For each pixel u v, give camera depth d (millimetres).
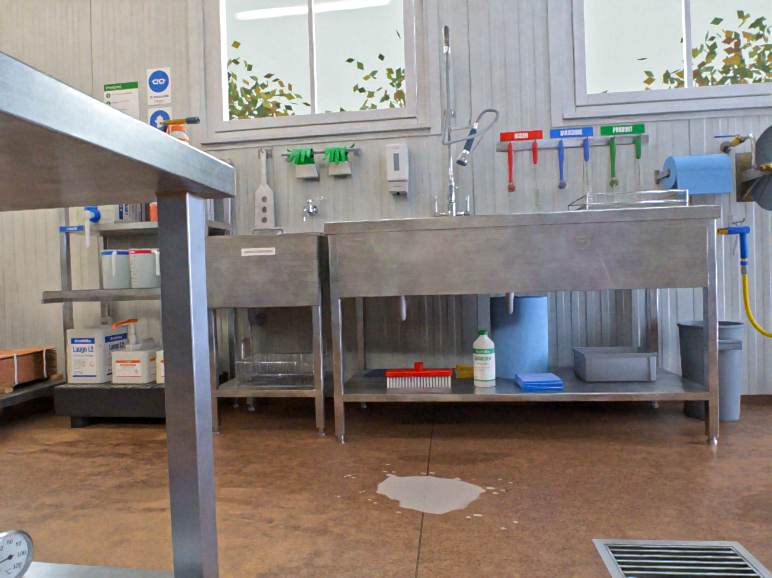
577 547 1198
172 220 585
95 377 2395
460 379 2249
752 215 2372
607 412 2341
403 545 1237
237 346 2713
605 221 1865
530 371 2200
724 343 2075
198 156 550
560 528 1292
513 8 2491
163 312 589
